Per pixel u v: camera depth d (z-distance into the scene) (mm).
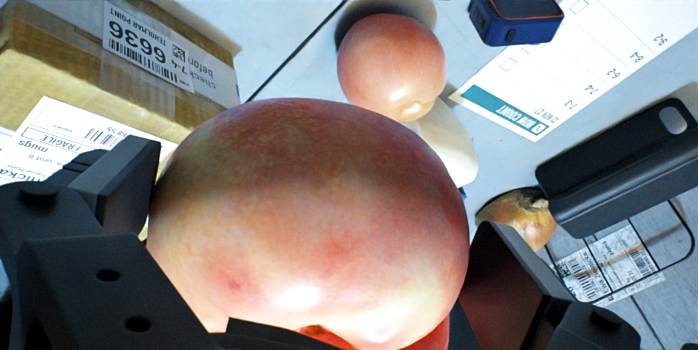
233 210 104
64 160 308
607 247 706
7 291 80
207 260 106
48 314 55
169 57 332
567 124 577
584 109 561
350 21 401
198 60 358
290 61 419
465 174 445
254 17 379
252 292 105
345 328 115
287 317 108
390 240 109
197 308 111
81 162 109
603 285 703
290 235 103
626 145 589
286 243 103
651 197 581
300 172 106
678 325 643
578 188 588
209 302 108
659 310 658
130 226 113
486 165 607
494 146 580
